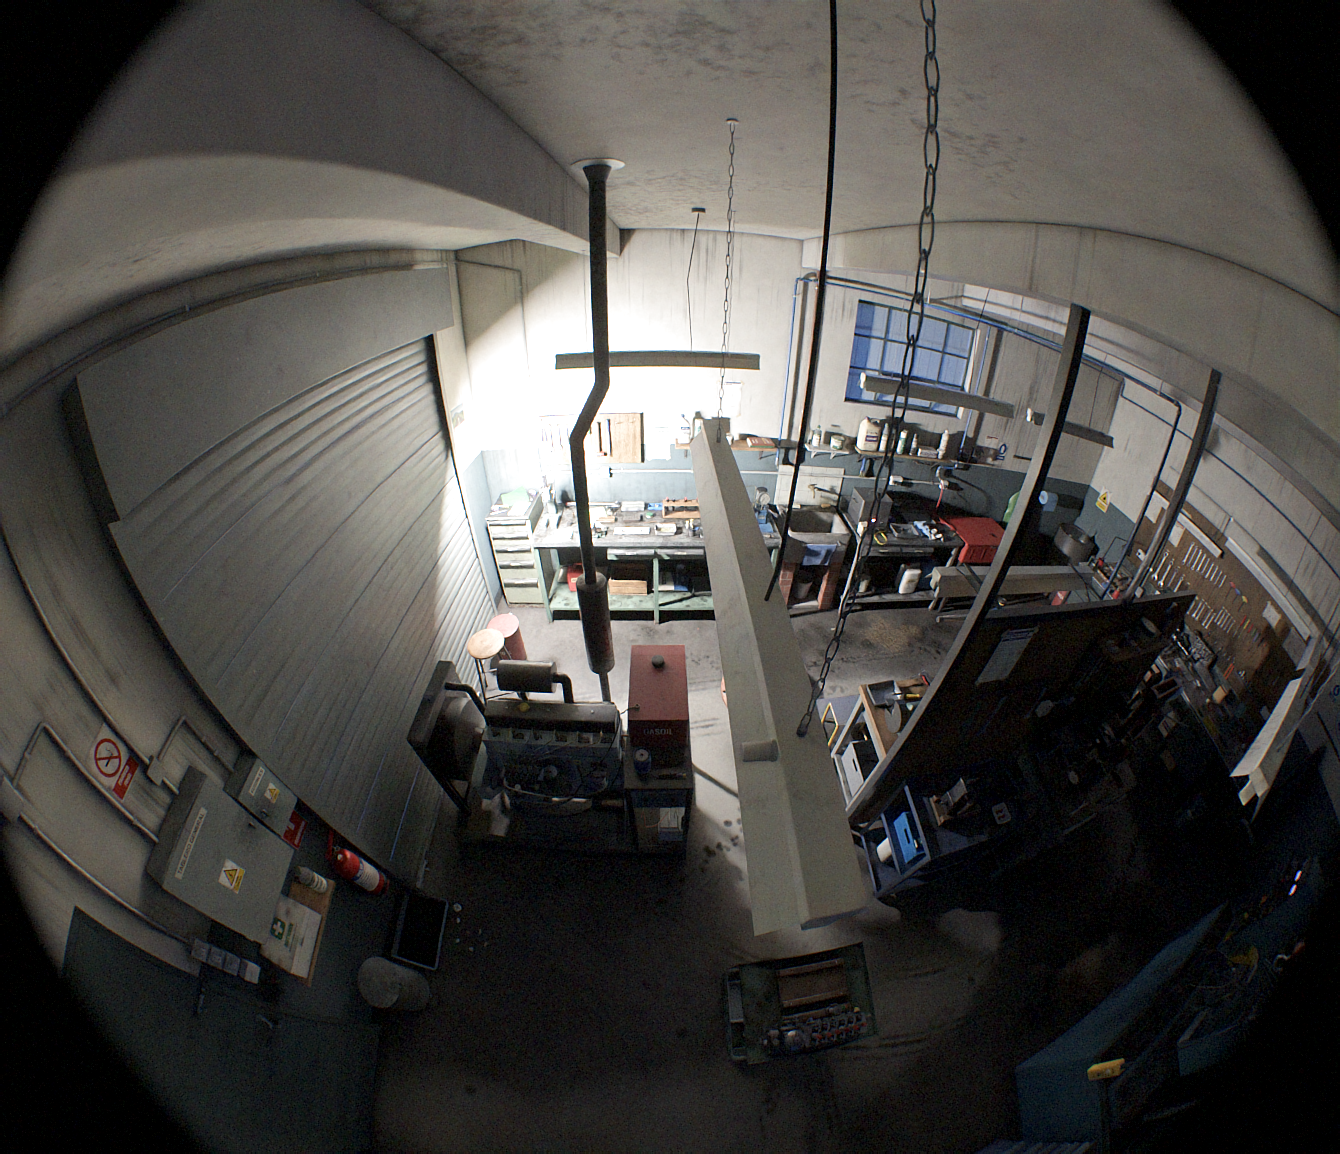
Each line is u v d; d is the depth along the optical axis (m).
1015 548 1.140
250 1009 0.507
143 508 0.607
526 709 2.165
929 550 3.702
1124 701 1.624
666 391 3.457
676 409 3.550
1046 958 1.379
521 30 0.274
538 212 0.862
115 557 0.499
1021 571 1.567
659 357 2.306
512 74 0.392
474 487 3.555
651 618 4.107
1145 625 1.339
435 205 0.504
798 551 3.786
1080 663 1.579
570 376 3.346
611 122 0.673
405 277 1.776
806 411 0.479
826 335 3.176
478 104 0.431
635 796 1.826
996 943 1.607
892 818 2.071
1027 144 0.357
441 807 2.486
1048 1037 0.919
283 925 0.851
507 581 3.929
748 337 3.203
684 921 2.039
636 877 2.255
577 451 1.571
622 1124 1.041
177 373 0.581
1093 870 1.728
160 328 0.541
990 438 3.648
